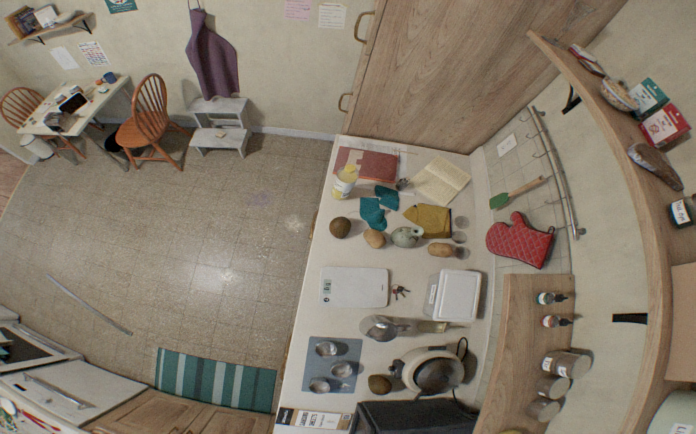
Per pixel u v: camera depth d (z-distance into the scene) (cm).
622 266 36.9
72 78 146.8
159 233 174.5
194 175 198.4
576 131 56.2
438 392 57.5
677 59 20.8
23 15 64.0
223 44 126.7
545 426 30.1
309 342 76.2
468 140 107.5
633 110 31.8
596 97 32.4
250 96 176.5
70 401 60.9
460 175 110.0
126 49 124.6
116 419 64.8
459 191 107.7
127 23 102.6
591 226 48.6
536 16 43.2
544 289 47.3
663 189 24.2
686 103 22.5
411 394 68.7
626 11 27.5
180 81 160.8
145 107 193.1
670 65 23.2
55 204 172.8
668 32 19.6
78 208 174.4
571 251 53.2
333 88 161.8
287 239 182.5
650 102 27.3
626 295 33.3
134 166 189.1
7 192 169.4
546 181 66.8
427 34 59.2
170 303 152.9
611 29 35.2
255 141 217.9
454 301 74.6
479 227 97.9
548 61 56.9
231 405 122.5
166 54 133.2
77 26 95.5
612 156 44.2
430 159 113.9
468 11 48.3
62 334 125.3
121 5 87.7
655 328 15.0
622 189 40.9
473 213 103.5
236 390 128.9
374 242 89.5
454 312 72.9
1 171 178.4
